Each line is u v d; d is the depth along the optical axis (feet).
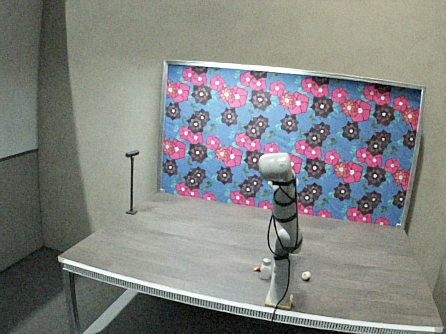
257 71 8.990
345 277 6.347
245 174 9.544
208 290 5.718
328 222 8.924
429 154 8.711
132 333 7.277
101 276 5.886
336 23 8.666
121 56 10.094
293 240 5.060
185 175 9.941
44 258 11.314
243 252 7.108
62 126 10.964
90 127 10.731
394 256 7.214
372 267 6.736
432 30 8.119
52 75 10.733
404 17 8.233
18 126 10.300
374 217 8.952
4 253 10.101
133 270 6.080
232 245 7.371
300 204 9.347
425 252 9.165
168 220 8.331
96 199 11.145
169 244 7.176
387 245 7.742
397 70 8.534
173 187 10.091
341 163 8.916
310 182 9.185
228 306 5.423
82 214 11.384
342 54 8.780
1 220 9.932
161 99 9.605
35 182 11.386
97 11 10.011
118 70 10.192
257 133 9.276
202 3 9.314
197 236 7.649
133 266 6.209
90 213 11.299
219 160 9.639
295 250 5.175
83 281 10.391
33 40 10.283
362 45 8.623
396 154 8.550
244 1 9.068
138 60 10.002
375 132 8.583
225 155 9.577
